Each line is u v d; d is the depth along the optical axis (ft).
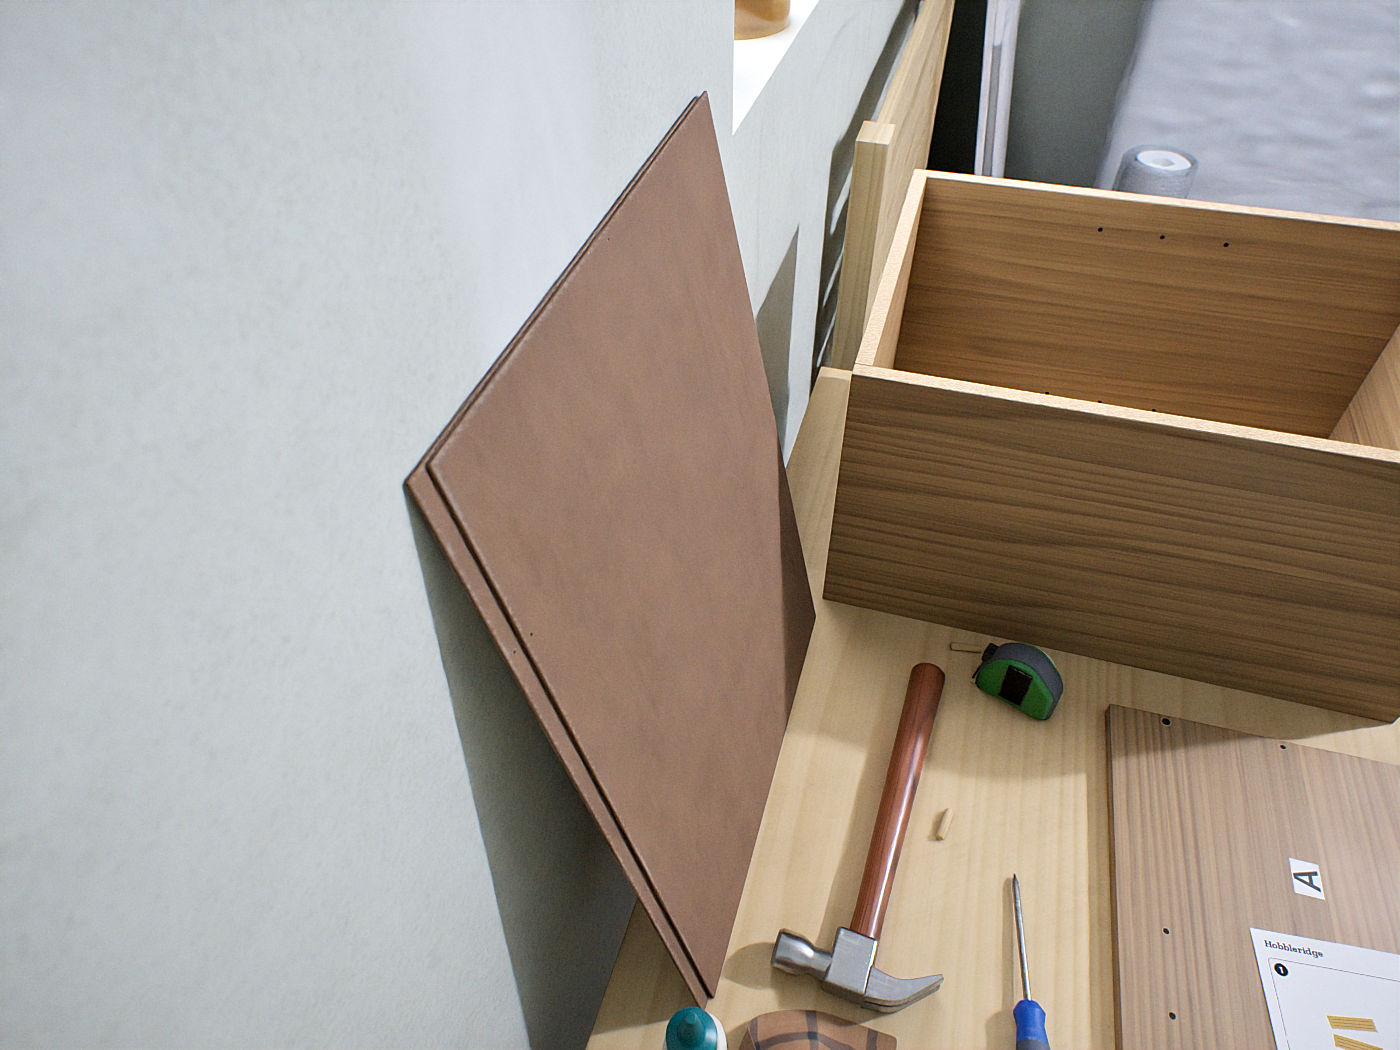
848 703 3.004
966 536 2.901
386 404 1.130
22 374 0.674
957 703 3.000
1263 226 3.220
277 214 0.888
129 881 0.878
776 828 2.710
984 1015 2.359
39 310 0.677
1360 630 2.714
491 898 1.836
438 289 1.193
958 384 2.562
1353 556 2.546
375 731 1.263
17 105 0.633
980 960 2.451
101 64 0.686
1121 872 2.557
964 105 9.320
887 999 2.300
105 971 0.872
